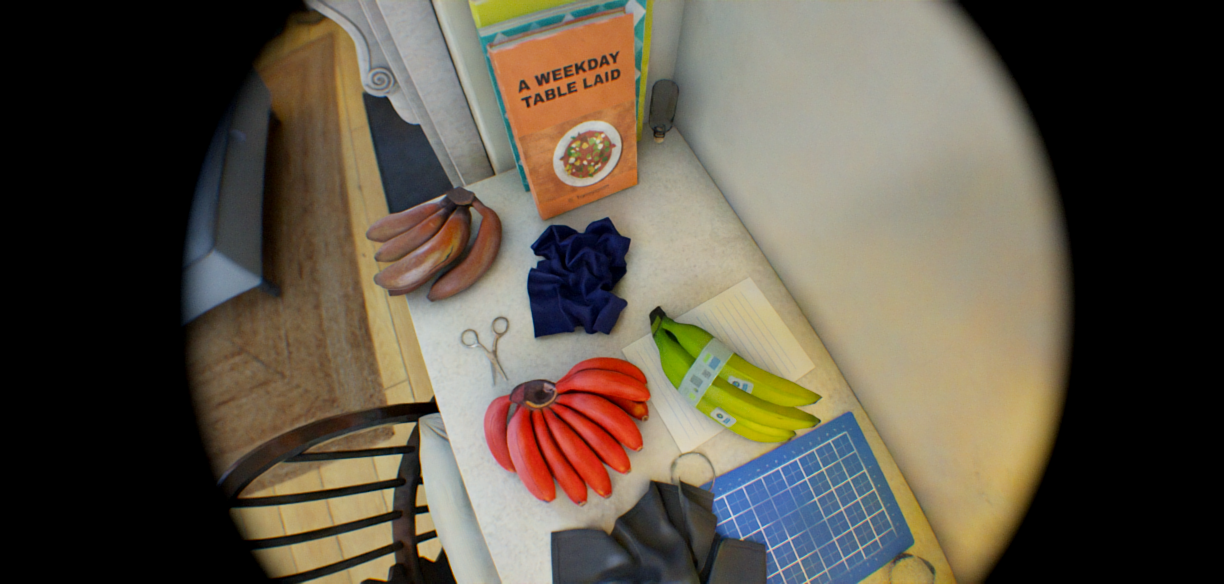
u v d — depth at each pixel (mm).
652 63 545
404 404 526
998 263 261
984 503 341
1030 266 237
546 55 381
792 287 531
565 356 495
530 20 369
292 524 1068
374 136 1623
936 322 337
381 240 523
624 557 406
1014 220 237
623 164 548
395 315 1337
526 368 488
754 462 455
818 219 432
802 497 441
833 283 451
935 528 425
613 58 416
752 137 478
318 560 1037
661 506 419
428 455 506
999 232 252
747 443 465
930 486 414
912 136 288
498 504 430
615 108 470
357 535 1076
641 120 590
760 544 413
